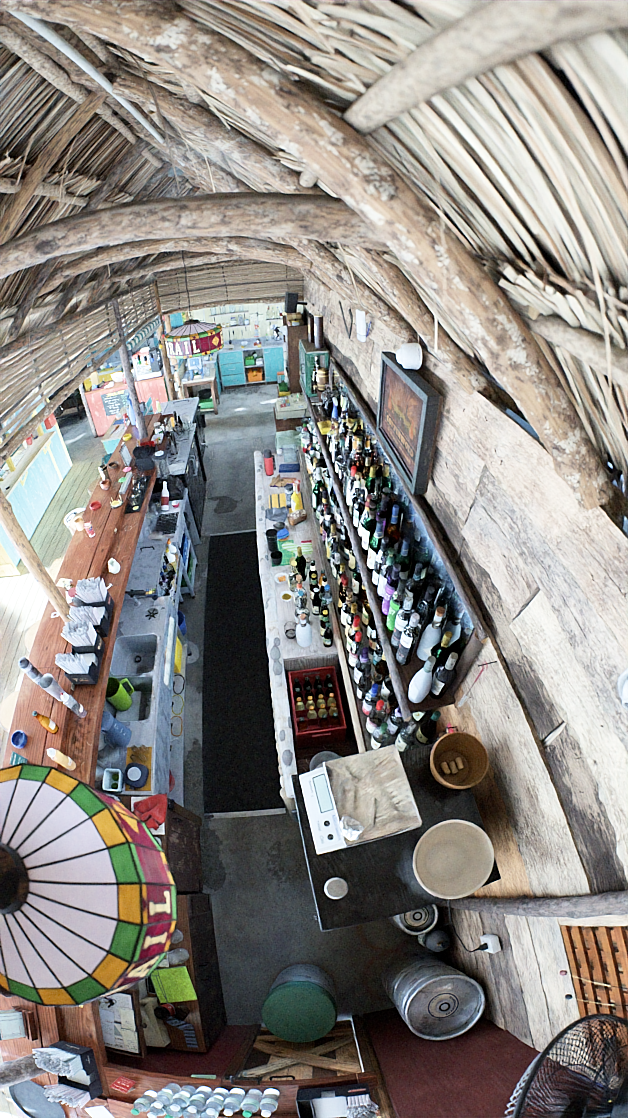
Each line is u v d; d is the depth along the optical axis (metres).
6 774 0.462
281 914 1.913
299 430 4.539
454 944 1.464
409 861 0.982
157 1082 0.492
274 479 3.664
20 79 0.262
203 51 0.178
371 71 0.192
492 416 1.112
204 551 4.408
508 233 0.403
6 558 3.916
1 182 0.555
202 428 5.849
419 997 1.023
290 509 3.387
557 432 0.618
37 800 0.427
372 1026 1.141
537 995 0.657
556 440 0.635
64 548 4.502
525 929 0.861
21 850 0.344
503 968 0.923
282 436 4.377
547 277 0.411
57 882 0.331
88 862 0.376
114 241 0.469
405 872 0.956
